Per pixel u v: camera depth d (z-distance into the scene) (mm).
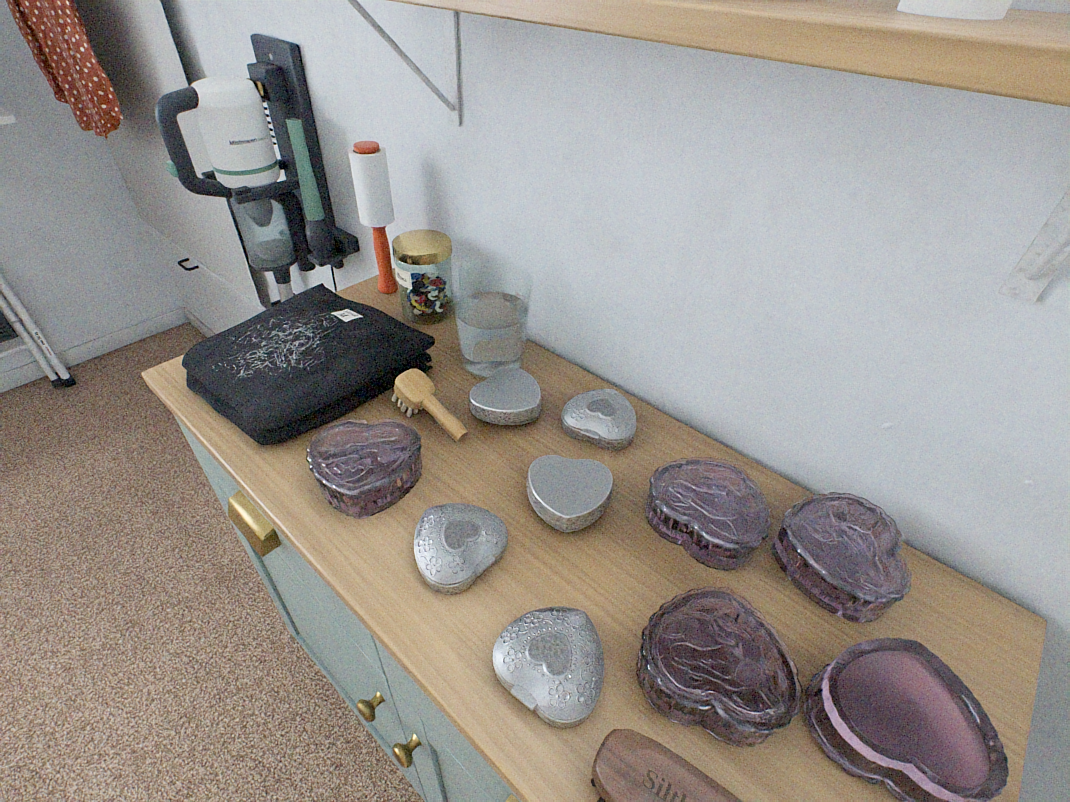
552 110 605
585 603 489
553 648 425
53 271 1849
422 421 662
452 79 674
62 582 1363
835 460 575
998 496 484
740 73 463
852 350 509
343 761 1091
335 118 891
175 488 1596
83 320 1980
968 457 485
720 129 495
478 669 443
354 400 660
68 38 1133
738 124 483
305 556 524
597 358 744
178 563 1413
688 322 617
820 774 395
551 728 412
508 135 664
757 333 566
